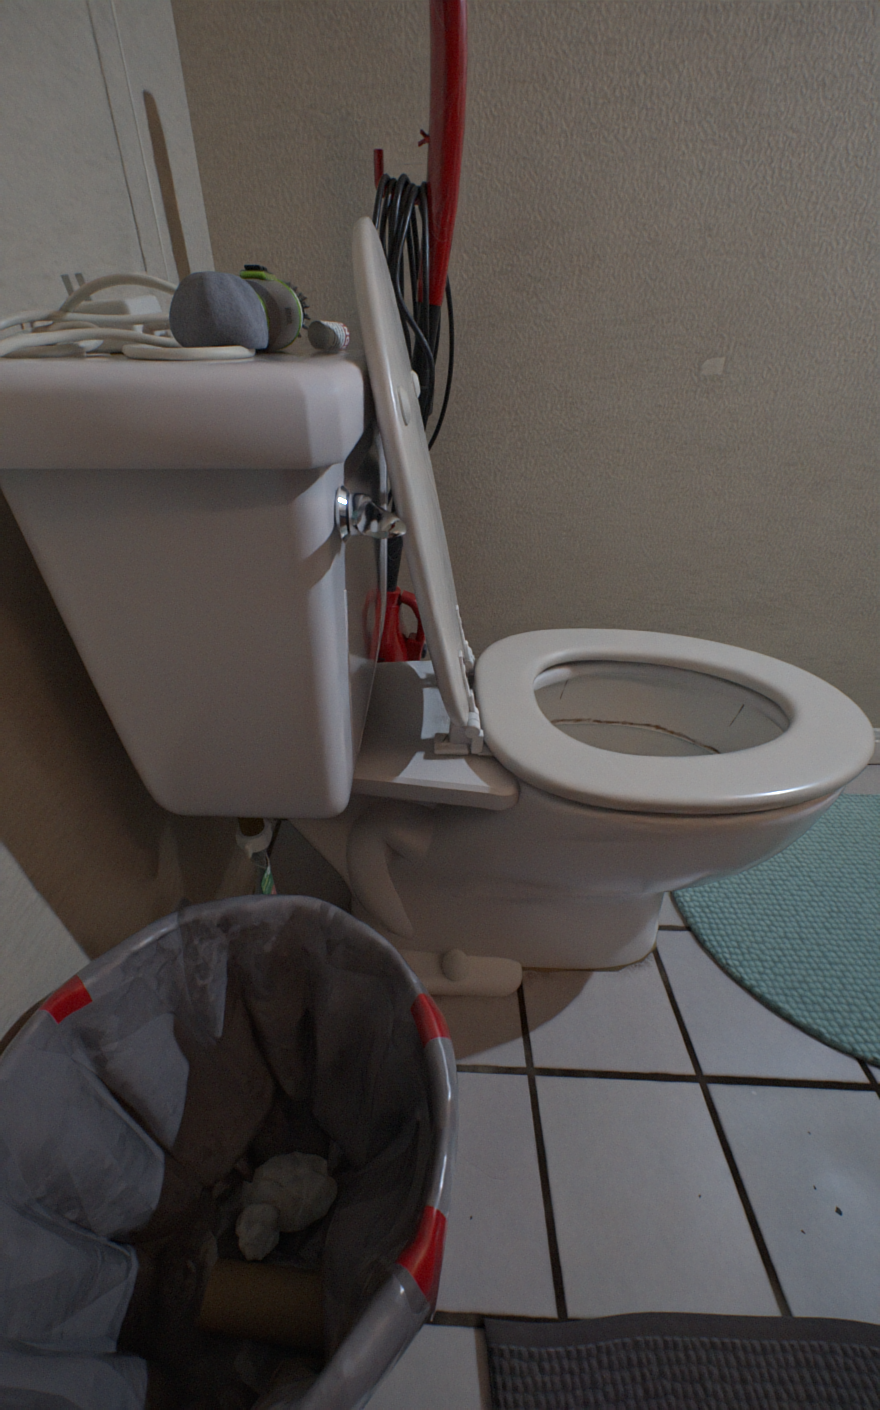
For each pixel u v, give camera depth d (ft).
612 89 2.072
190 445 0.851
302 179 2.239
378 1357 0.835
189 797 1.439
